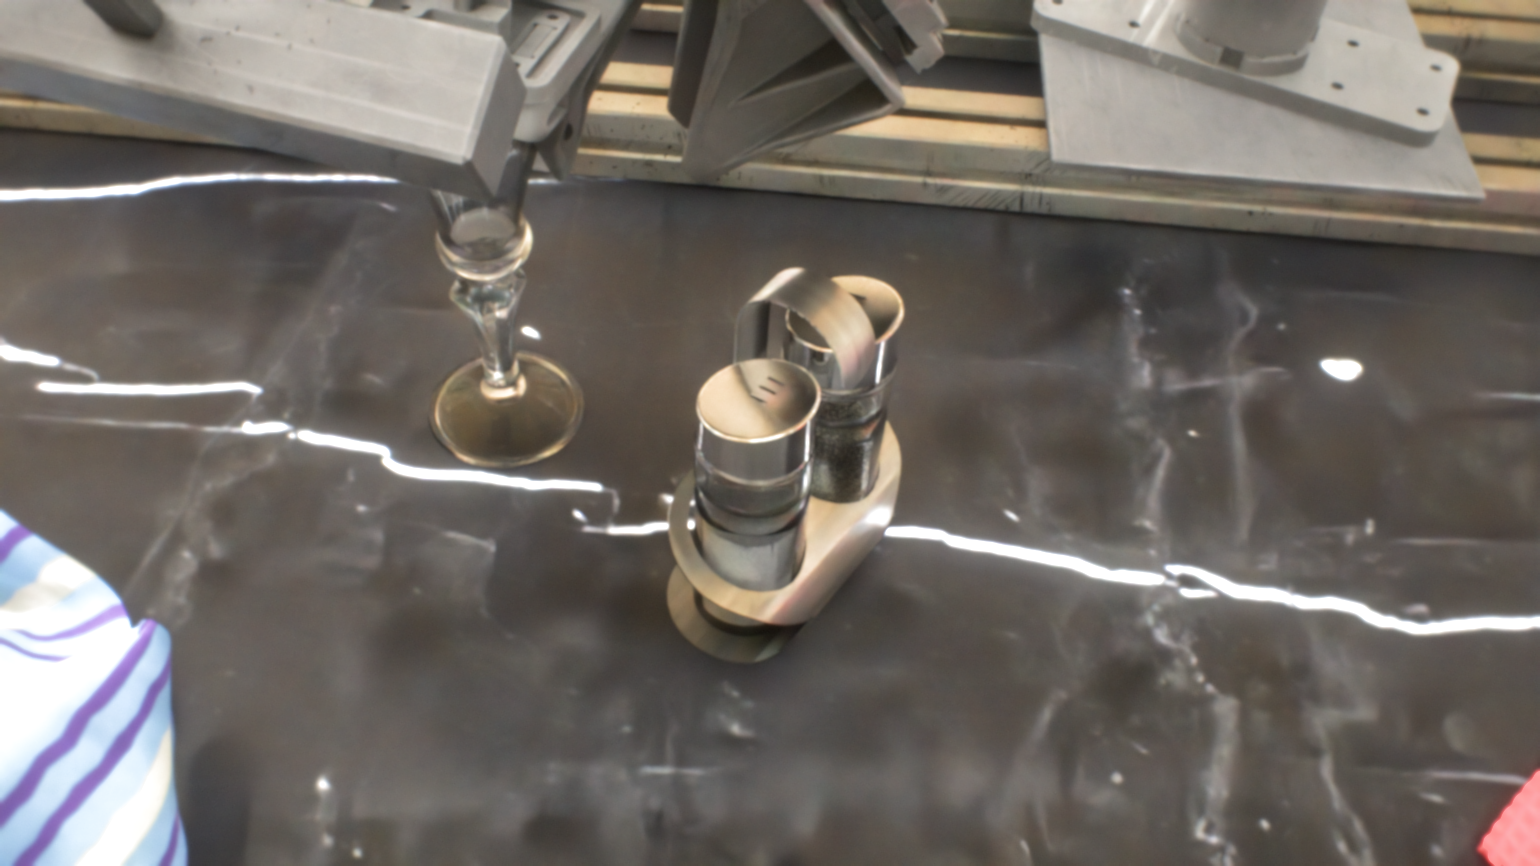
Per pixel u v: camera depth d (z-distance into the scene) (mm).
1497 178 647
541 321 613
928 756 485
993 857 462
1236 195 666
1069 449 580
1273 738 496
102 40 304
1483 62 745
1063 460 576
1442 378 617
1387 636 527
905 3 412
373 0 350
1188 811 476
